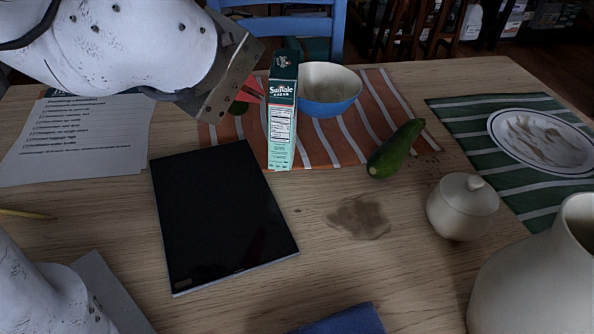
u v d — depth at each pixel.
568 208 0.326
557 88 2.401
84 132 0.648
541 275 0.321
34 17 0.235
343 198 0.571
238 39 0.330
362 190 0.586
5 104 0.697
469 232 0.480
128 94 0.743
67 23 0.233
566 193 0.605
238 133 0.669
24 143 0.618
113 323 0.392
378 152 0.574
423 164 0.640
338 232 0.523
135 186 0.564
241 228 0.505
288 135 0.549
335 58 1.048
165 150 0.628
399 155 0.581
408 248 0.509
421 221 0.546
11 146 0.614
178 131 0.668
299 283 0.461
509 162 0.654
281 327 0.420
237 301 0.439
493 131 0.692
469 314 0.415
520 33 2.819
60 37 0.238
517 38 2.744
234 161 0.600
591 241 0.356
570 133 0.705
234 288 0.451
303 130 0.688
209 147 0.621
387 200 0.573
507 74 0.903
